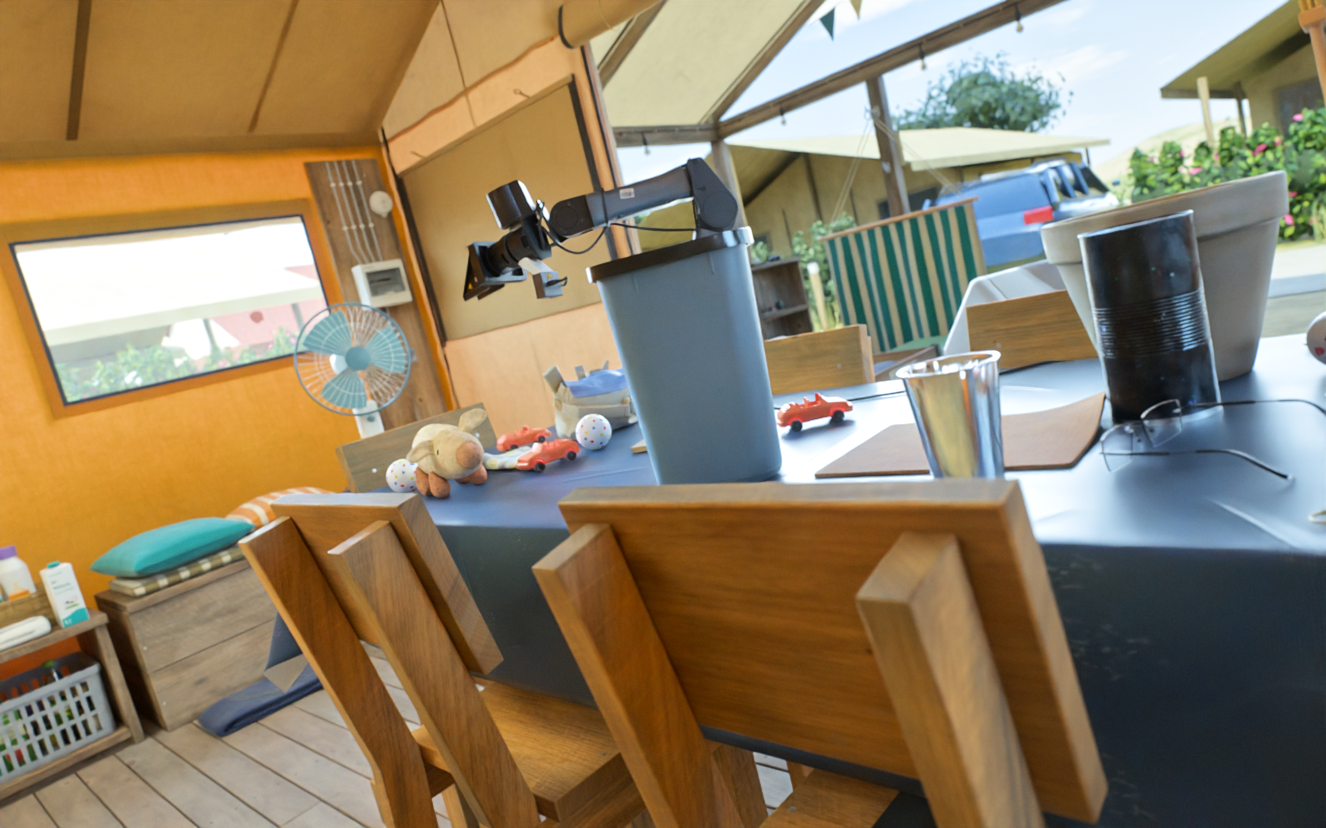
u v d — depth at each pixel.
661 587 0.666
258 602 3.005
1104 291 0.836
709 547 0.605
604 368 1.779
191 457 3.341
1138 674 0.584
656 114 5.626
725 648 0.650
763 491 0.566
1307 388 0.831
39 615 2.677
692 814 0.706
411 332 4.033
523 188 1.383
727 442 0.971
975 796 0.457
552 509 1.120
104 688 2.868
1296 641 0.517
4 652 2.514
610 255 3.176
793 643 0.596
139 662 2.795
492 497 1.314
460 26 3.444
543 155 3.279
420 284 4.144
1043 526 0.639
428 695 0.925
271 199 3.659
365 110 3.856
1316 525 0.533
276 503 1.139
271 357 3.603
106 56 2.895
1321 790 0.510
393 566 0.907
